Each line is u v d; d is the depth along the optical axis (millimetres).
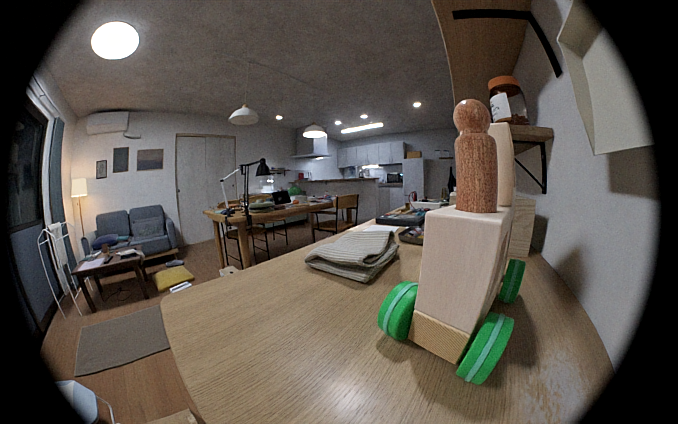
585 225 70
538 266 146
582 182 76
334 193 3822
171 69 1159
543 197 184
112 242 1163
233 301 159
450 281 76
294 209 1553
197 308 136
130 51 526
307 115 3556
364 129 4743
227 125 3091
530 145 200
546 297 90
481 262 63
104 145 1258
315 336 120
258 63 1585
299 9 885
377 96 2693
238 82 1913
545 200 176
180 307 131
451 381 62
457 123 82
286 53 1498
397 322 96
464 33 157
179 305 133
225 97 2238
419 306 93
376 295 172
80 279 454
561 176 123
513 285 100
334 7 886
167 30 622
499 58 180
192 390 52
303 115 3538
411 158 4304
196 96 1948
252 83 2020
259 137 3727
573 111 66
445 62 1479
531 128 151
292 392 69
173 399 317
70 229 745
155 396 272
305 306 159
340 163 5990
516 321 85
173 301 137
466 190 82
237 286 189
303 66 1796
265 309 151
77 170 880
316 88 2378
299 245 2761
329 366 91
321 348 107
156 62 926
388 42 1325
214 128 2885
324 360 96
